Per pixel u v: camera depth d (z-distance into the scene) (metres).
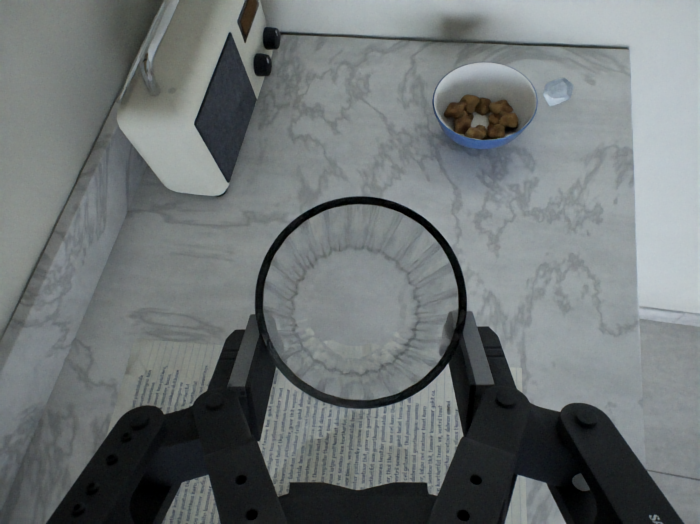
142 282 0.623
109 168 0.623
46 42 0.535
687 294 1.287
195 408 0.138
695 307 1.343
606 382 0.515
